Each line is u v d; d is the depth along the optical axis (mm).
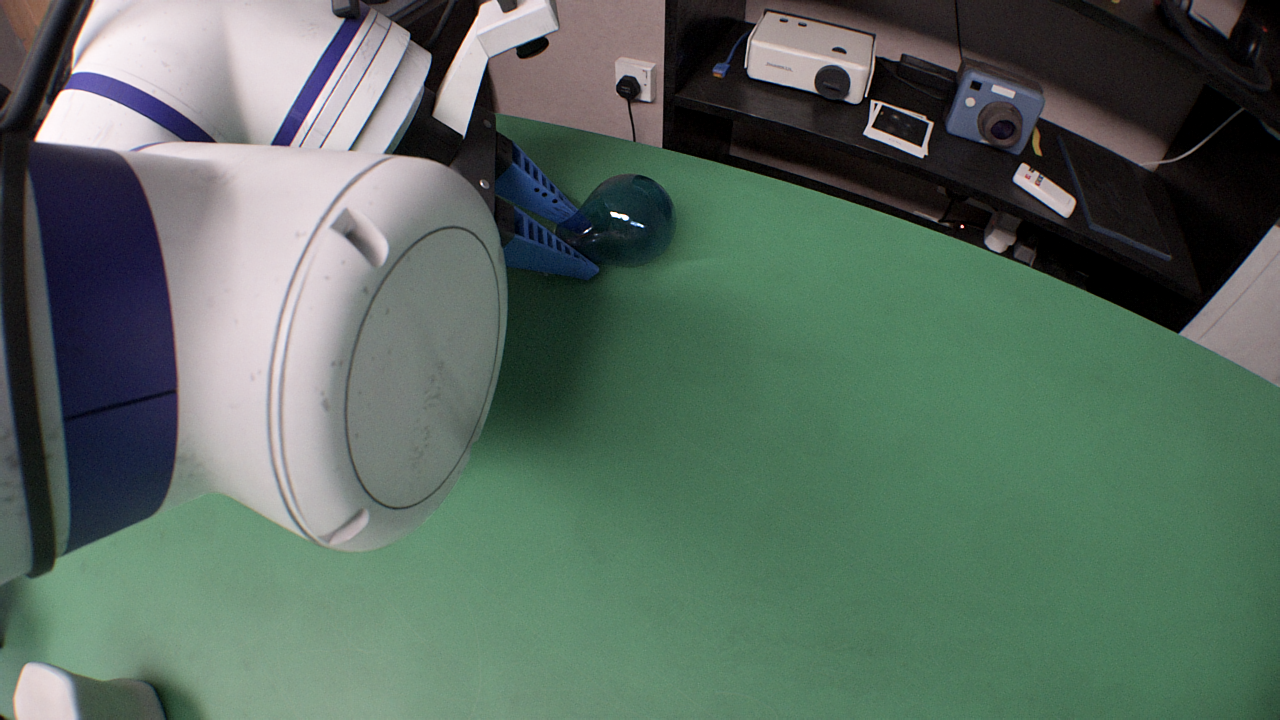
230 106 178
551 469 297
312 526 99
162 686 198
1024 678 220
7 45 1327
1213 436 296
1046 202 658
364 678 224
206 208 90
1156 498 273
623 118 1310
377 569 259
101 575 228
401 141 249
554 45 1210
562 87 1302
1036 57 779
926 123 755
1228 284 621
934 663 232
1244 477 272
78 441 56
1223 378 326
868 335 350
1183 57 394
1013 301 369
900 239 402
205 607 232
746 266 382
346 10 195
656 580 263
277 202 95
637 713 224
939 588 255
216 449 88
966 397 323
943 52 866
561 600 256
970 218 1107
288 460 89
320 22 192
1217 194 564
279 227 91
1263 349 651
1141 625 226
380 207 101
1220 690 186
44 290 50
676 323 354
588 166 444
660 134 1305
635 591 259
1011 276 384
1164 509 267
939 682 225
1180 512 264
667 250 390
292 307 86
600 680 233
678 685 232
